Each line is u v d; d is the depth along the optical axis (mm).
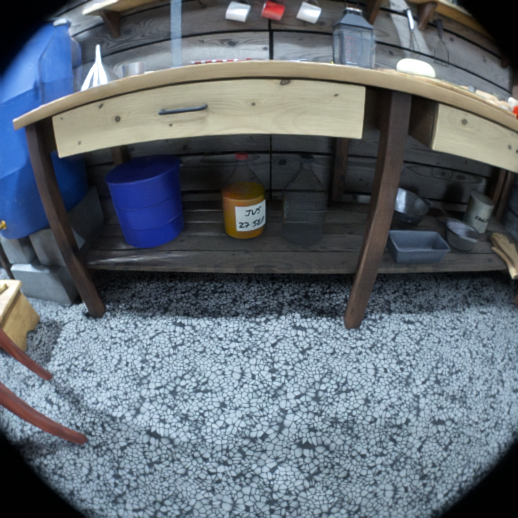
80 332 989
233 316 1098
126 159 1251
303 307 1131
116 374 857
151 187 909
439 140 582
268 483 592
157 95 550
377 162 700
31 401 682
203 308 1129
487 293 1123
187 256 1000
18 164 714
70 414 692
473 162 1208
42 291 1075
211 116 586
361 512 483
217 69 512
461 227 1070
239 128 604
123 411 746
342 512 494
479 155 586
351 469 607
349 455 646
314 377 879
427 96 511
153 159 997
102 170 1320
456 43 827
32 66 569
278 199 1421
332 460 639
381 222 757
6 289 822
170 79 520
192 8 852
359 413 758
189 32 927
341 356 939
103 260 984
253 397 825
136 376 862
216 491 566
